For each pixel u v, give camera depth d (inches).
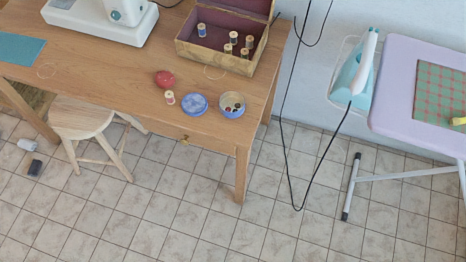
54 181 71.53
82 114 58.15
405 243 65.60
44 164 73.27
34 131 76.91
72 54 49.38
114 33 48.15
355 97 38.04
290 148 74.86
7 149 74.88
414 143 37.87
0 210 68.61
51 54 49.41
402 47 43.33
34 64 48.60
